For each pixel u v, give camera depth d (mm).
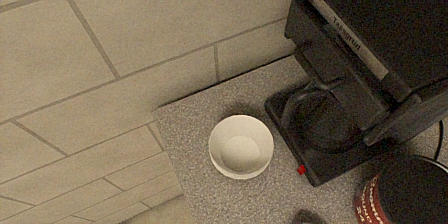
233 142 555
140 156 855
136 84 571
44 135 576
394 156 563
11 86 441
